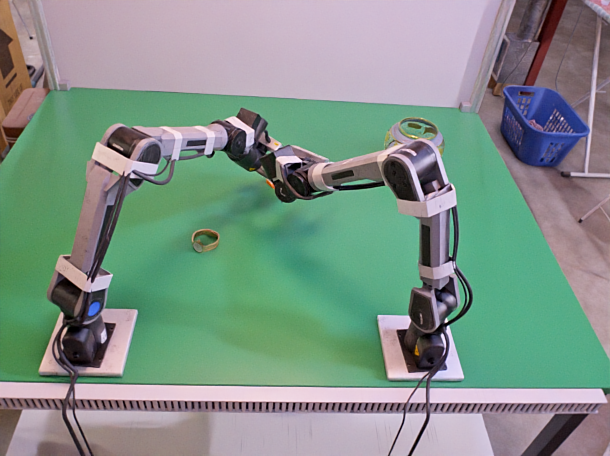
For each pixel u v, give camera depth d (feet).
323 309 3.683
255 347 3.405
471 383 3.332
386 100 5.934
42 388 3.079
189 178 4.657
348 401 3.183
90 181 2.789
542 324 3.739
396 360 3.366
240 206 4.431
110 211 2.858
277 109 5.670
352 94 5.868
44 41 5.230
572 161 10.711
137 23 5.243
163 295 3.660
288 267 3.955
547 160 10.480
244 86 5.756
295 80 5.729
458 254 4.210
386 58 5.591
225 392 3.161
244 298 3.699
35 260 3.800
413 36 5.436
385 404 3.243
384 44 5.485
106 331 3.302
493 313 3.780
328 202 4.565
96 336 3.172
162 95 5.698
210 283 3.776
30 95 7.843
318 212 4.455
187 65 5.566
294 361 3.350
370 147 5.263
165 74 5.626
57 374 3.125
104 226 2.866
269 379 3.240
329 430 5.229
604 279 8.220
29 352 3.238
